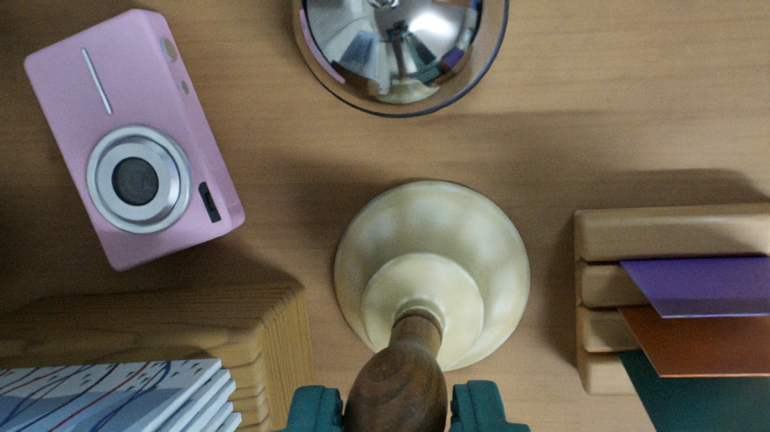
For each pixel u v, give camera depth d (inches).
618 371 11.15
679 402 9.33
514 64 11.57
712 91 11.29
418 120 11.89
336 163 12.17
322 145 12.15
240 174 12.40
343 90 10.76
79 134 11.71
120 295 12.63
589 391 11.27
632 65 11.36
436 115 11.84
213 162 11.79
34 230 13.02
